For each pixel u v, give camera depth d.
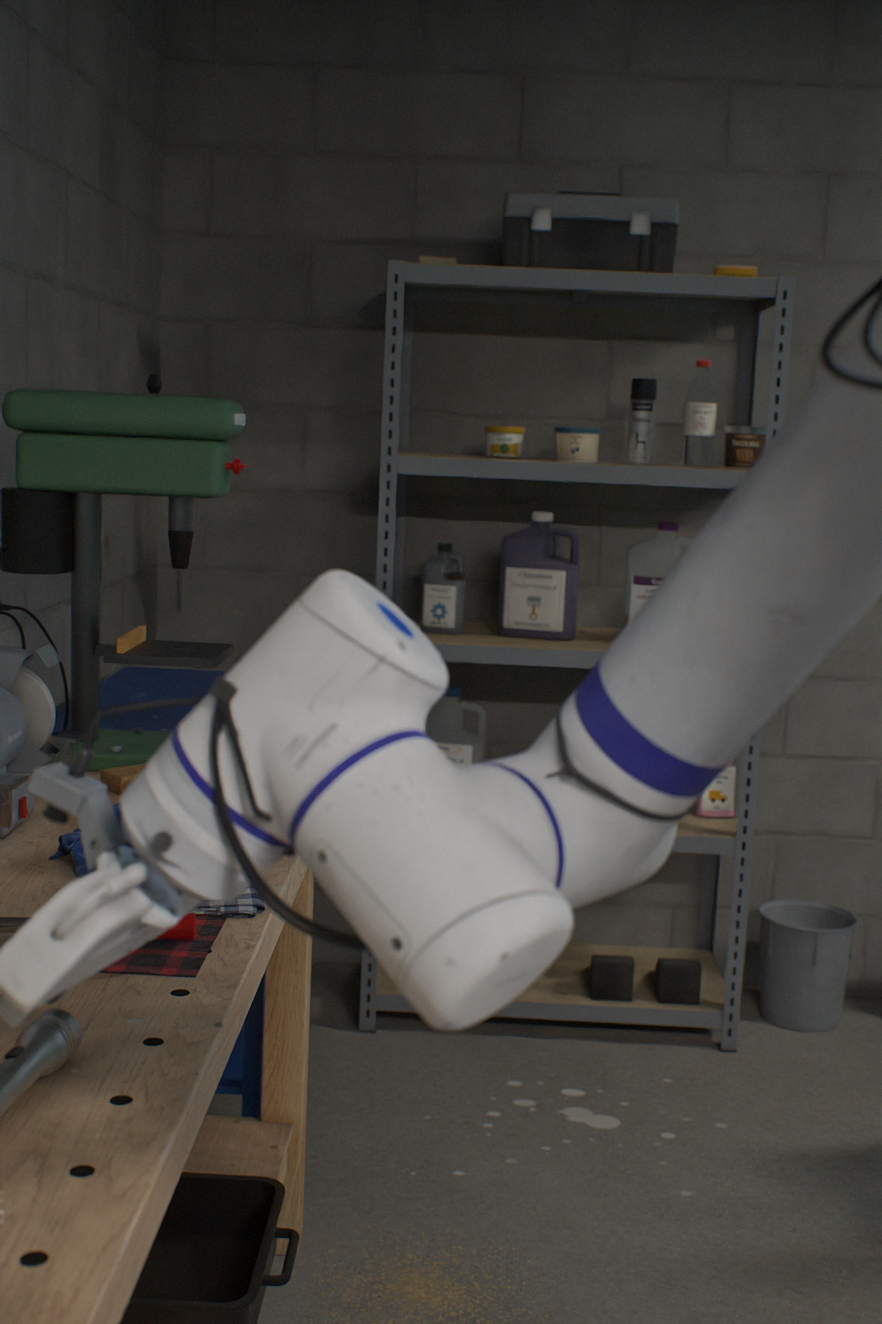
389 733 0.845
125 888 0.866
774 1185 2.974
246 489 3.906
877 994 4.045
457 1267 2.631
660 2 3.705
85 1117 1.201
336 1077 3.379
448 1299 2.533
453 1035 3.644
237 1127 2.581
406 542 3.914
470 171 3.776
